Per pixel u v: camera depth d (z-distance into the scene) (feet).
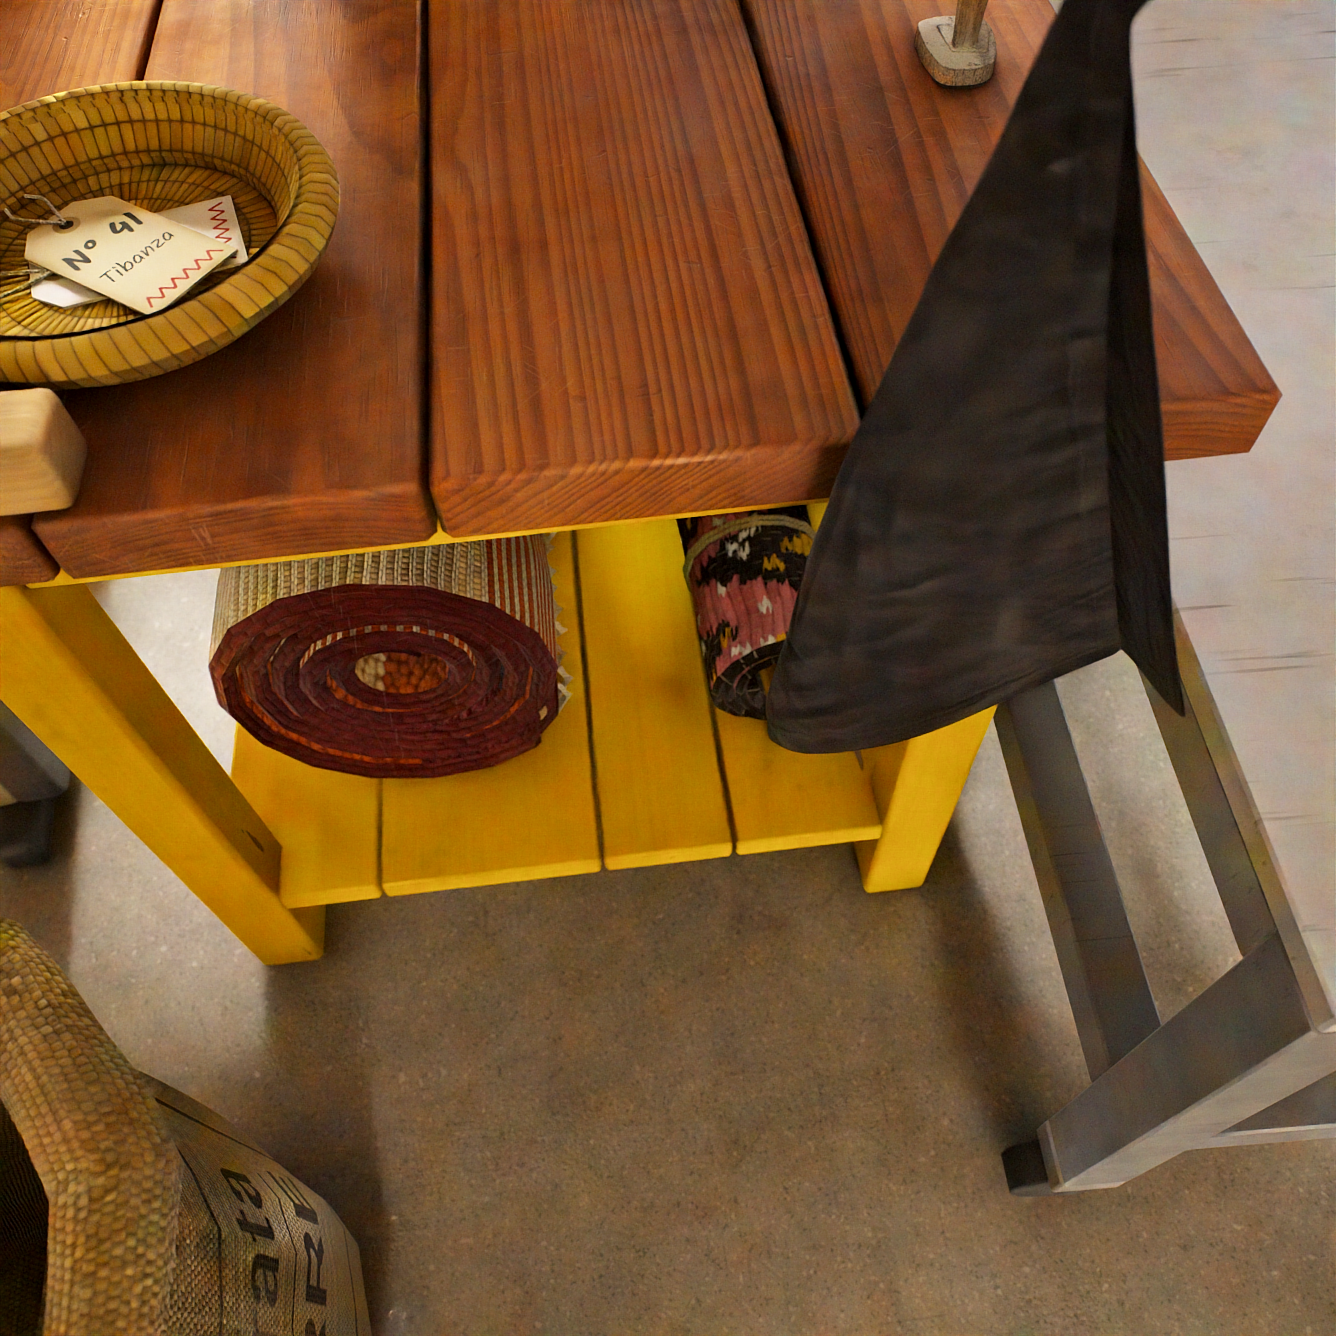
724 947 2.708
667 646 2.747
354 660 2.230
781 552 2.506
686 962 2.691
